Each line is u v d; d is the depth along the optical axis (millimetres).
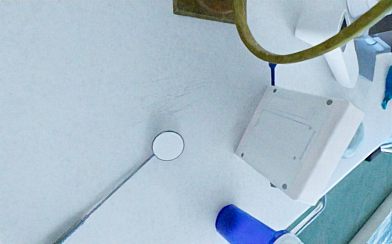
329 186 334
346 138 152
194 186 202
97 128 155
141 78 168
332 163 153
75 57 144
